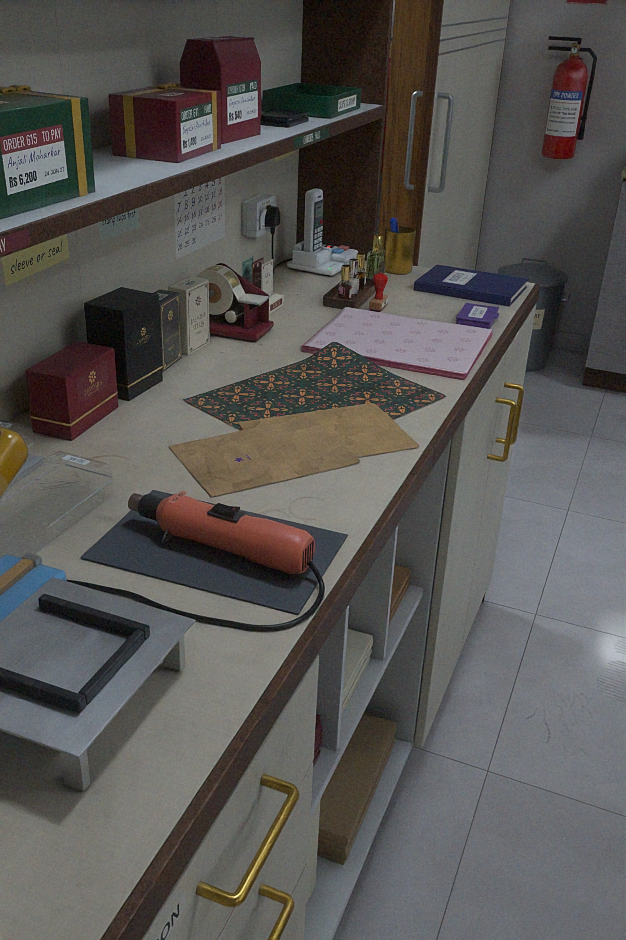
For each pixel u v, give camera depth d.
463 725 2.080
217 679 0.876
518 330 1.890
